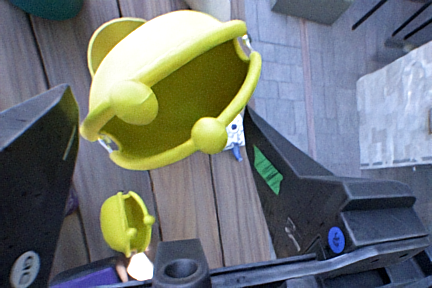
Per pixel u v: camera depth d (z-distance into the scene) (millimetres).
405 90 1296
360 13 1539
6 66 306
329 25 1442
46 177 77
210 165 434
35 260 75
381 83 1419
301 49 1372
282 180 95
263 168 107
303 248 89
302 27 1363
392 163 1432
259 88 1280
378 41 1629
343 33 1494
